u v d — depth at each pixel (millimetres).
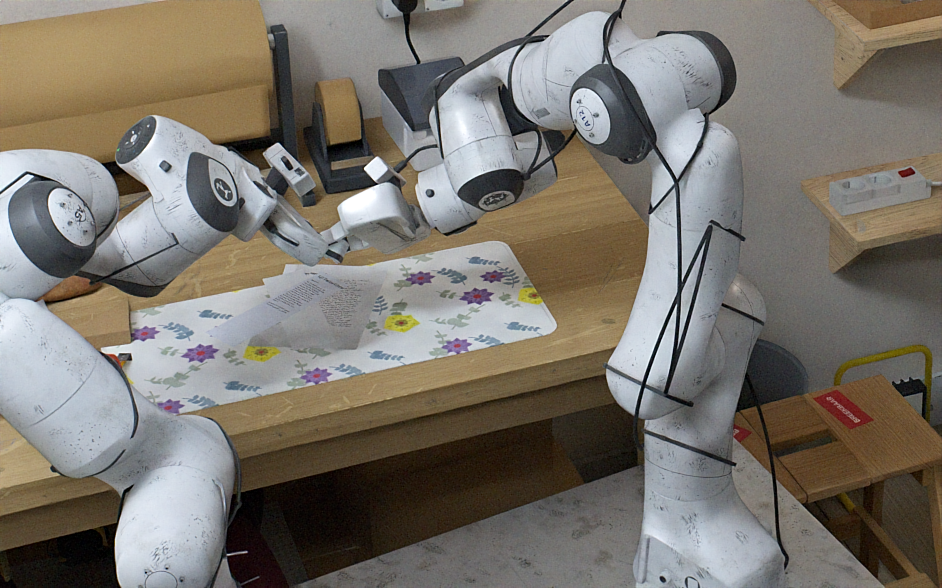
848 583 2911
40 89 3259
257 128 3423
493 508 3638
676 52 2675
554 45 2740
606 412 4175
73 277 3208
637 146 2628
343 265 3309
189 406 2983
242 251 3343
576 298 3233
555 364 3092
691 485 2818
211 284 3259
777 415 3716
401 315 3185
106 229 2590
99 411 2384
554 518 3025
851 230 3980
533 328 3157
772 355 4096
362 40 3677
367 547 3599
